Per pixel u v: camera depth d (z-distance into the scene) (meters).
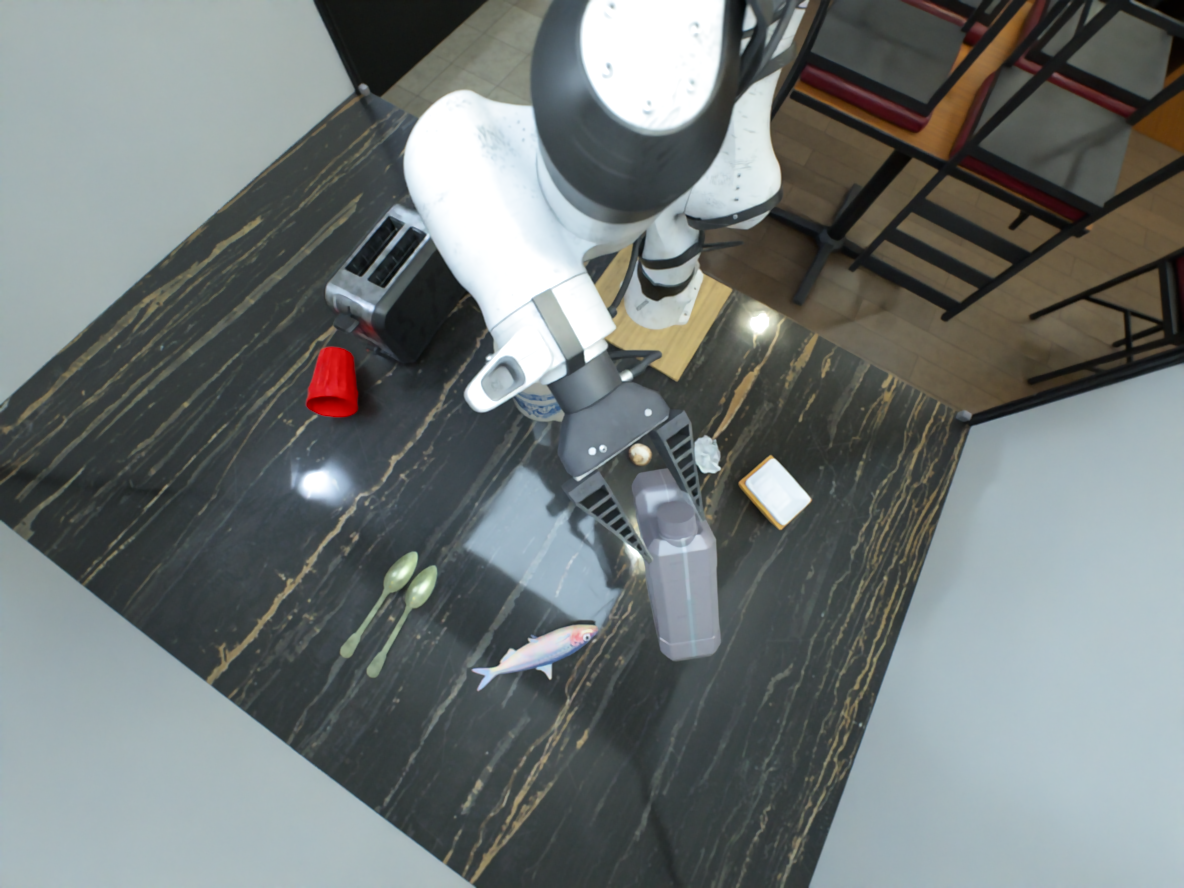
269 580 0.732
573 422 0.301
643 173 0.182
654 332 0.905
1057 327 1.847
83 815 0.429
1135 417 0.597
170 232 0.884
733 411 0.874
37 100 0.641
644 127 0.168
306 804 0.592
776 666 0.741
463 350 0.877
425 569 0.749
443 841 0.643
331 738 0.672
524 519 0.787
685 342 0.903
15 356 0.774
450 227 0.246
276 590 0.729
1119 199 0.923
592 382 0.289
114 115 0.722
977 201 2.030
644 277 0.786
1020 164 0.975
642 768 0.686
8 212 0.675
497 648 0.723
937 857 0.522
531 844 0.649
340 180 0.982
